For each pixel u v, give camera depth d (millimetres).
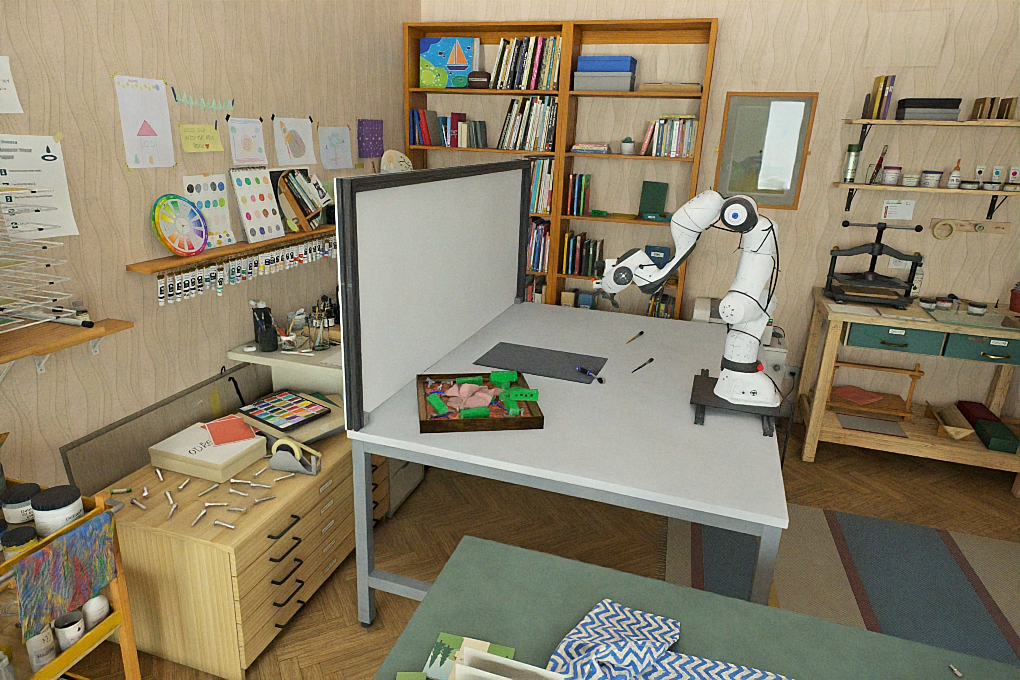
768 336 3597
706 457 1949
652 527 2912
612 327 3220
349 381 1983
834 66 3522
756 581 1735
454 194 2596
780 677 1171
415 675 1139
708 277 4041
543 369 2605
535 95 3967
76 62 2014
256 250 2910
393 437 1999
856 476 3431
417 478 3141
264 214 2842
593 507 3048
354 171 3609
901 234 3650
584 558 2682
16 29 1841
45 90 1935
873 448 3455
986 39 3295
